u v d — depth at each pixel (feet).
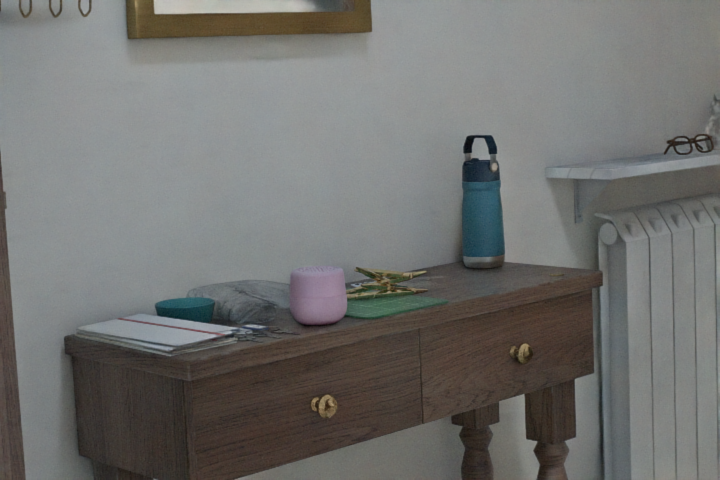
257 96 7.468
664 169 9.140
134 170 6.962
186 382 6.088
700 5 10.248
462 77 8.548
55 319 6.701
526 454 9.167
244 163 7.433
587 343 7.954
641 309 9.338
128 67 6.903
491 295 7.302
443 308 7.054
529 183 9.034
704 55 10.318
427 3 8.306
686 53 10.158
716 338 9.995
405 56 8.206
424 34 8.303
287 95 7.609
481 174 8.145
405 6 8.183
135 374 6.357
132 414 6.413
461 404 7.255
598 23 9.433
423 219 8.384
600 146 9.522
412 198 8.311
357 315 6.811
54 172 6.653
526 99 8.968
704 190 10.414
